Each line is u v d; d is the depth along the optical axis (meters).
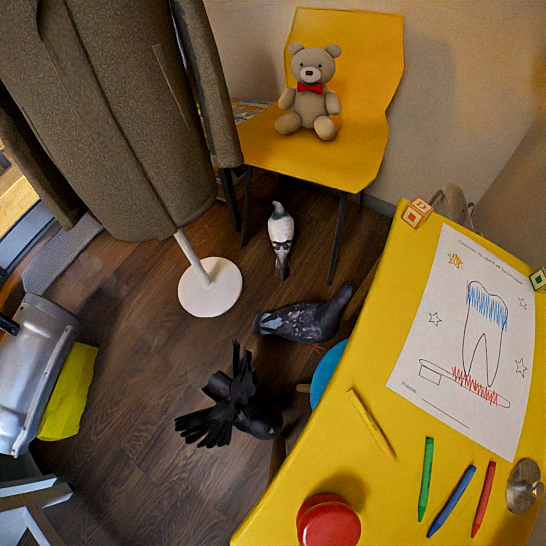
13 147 0.193
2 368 0.346
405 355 0.207
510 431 0.140
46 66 0.129
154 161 0.298
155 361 0.692
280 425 0.450
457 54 0.356
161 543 0.368
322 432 0.177
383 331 0.225
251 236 0.960
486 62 0.320
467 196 0.666
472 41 0.302
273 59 0.673
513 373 0.173
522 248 0.348
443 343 0.208
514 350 0.187
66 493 0.385
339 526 0.107
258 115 0.627
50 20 0.092
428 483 0.130
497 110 0.395
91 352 0.653
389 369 0.203
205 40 0.212
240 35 0.632
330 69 0.410
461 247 0.277
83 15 0.109
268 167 0.508
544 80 0.236
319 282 0.821
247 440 0.555
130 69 0.186
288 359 0.681
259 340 0.720
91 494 0.430
